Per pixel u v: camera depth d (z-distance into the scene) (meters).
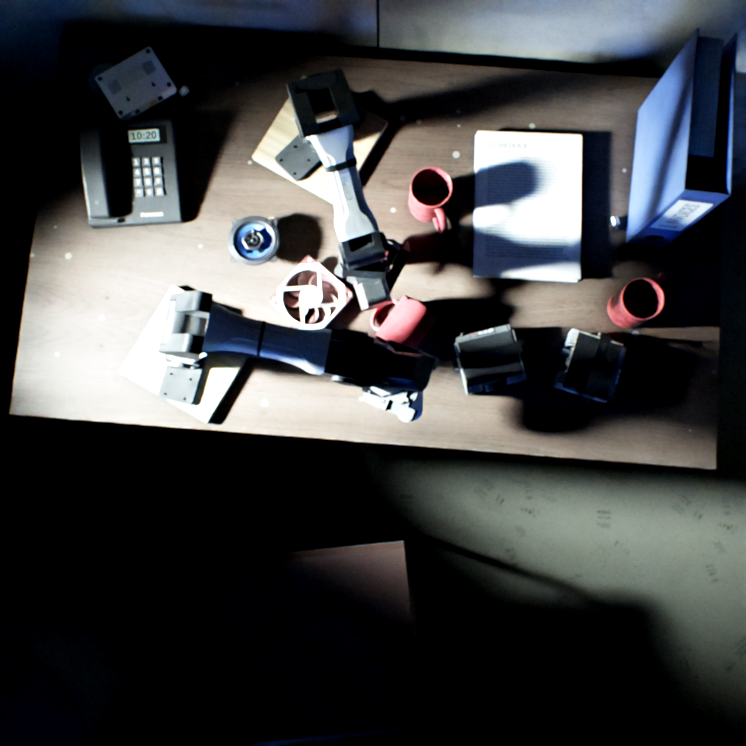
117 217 1.632
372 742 2.221
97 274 1.641
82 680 1.608
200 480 2.313
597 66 1.757
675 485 2.302
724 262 2.381
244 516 2.299
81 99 1.688
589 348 1.571
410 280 1.635
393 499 2.303
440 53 1.753
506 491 2.303
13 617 1.752
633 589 2.267
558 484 2.305
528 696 2.234
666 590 2.266
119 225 1.637
